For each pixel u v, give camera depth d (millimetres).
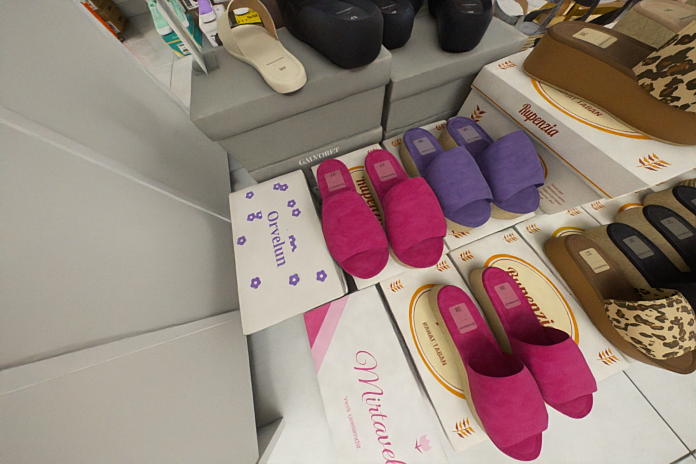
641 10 245
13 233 152
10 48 192
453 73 309
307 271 284
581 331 307
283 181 364
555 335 269
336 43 214
